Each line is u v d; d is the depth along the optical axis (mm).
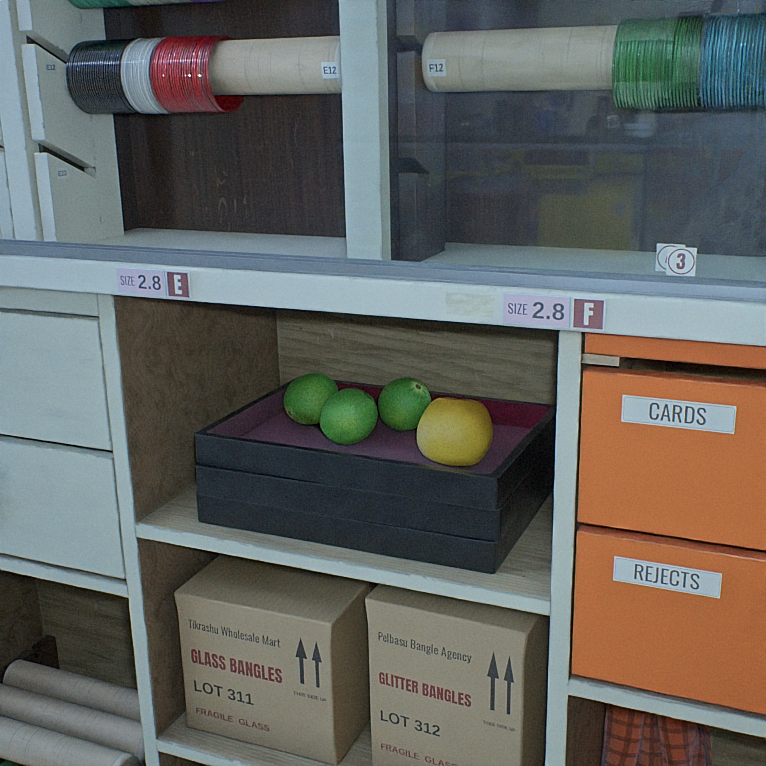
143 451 1047
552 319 760
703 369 1047
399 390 1061
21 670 1427
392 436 1076
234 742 1112
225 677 1096
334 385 1107
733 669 825
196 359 1120
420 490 926
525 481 980
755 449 769
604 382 802
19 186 980
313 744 1075
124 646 1549
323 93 899
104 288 925
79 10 983
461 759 1012
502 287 774
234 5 1007
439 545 935
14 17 935
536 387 1163
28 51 937
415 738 1030
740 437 771
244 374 1218
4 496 1111
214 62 910
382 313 818
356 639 1087
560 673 891
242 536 1010
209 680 1107
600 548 843
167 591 1113
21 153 968
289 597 1074
